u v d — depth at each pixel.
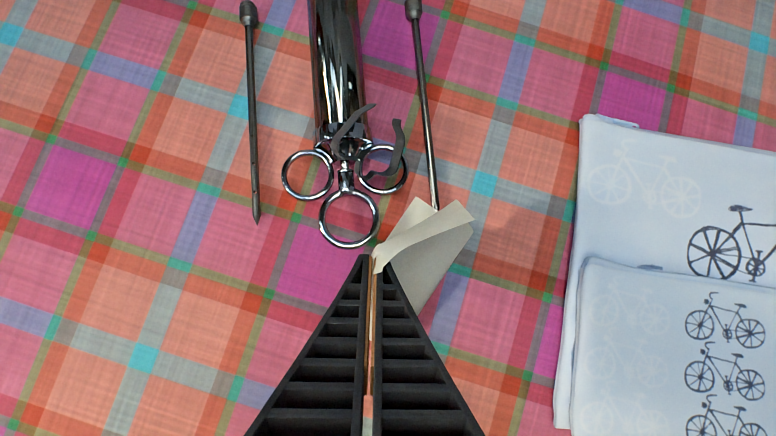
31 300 0.263
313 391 0.126
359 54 0.271
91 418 0.254
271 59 0.295
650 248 0.278
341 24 0.265
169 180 0.278
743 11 0.319
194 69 0.291
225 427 0.257
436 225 0.177
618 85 0.304
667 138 0.286
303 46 0.297
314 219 0.279
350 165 0.286
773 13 0.320
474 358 0.270
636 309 0.264
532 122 0.297
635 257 0.277
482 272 0.279
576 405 0.252
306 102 0.291
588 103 0.301
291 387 0.126
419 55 0.291
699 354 0.264
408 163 0.288
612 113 0.301
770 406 0.259
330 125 0.253
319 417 0.118
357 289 0.161
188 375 0.260
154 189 0.277
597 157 0.282
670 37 0.312
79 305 0.264
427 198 0.285
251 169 0.274
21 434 0.250
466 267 0.279
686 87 0.307
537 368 0.271
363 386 0.133
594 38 0.309
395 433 0.124
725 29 0.316
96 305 0.264
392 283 0.166
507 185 0.289
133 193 0.276
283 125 0.288
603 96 0.302
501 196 0.287
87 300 0.264
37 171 0.275
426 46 0.302
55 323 0.261
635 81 0.305
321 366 0.133
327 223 0.279
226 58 0.293
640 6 0.315
